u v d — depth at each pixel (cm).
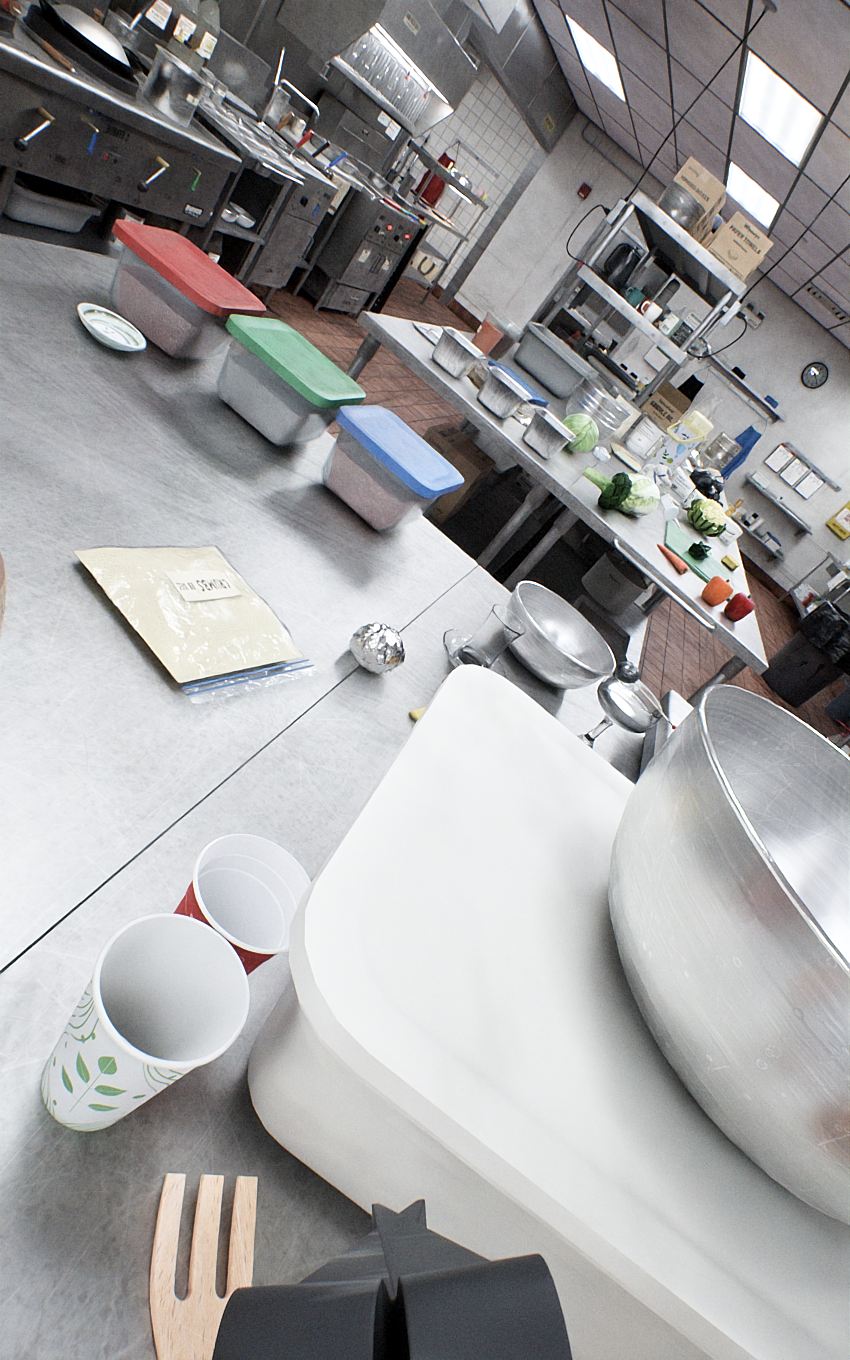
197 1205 41.5
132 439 96.2
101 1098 38.4
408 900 42.4
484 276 1058.7
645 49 561.9
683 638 593.0
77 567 73.0
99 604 71.3
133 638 70.9
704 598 251.2
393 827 45.2
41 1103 41.2
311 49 460.7
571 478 257.6
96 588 72.6
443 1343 9.3
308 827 67.9
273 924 49.2
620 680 105.7
